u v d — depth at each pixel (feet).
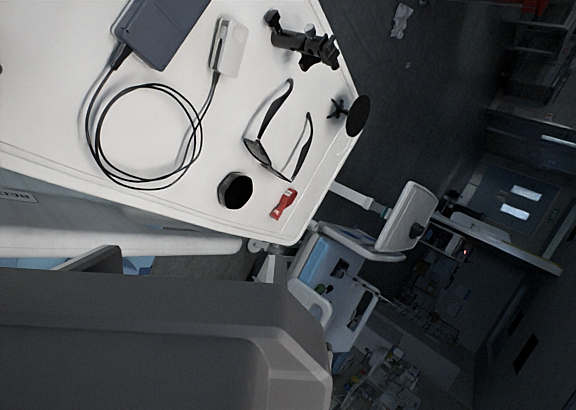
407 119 11.687
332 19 6.272
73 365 0.211
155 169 1.417
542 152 24.723
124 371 0.210
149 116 1.289
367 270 17.218
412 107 11.527
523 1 7.057
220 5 1.304
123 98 1.184
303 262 6.201
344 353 14.605
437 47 10.790
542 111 20.408
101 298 0.274
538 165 27.016
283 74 1.747
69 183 1.170
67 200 1.714
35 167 1.068
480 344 28.979
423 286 32.033
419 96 11.559
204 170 1.631
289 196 2.243
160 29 1.081
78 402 0.185
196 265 6.514
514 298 26.014
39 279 0.295
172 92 1.317
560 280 16.100
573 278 14.288
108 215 1.771
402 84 10.023
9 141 0.991
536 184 28.360
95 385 0.197
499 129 24.907
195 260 6.422
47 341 0.231
